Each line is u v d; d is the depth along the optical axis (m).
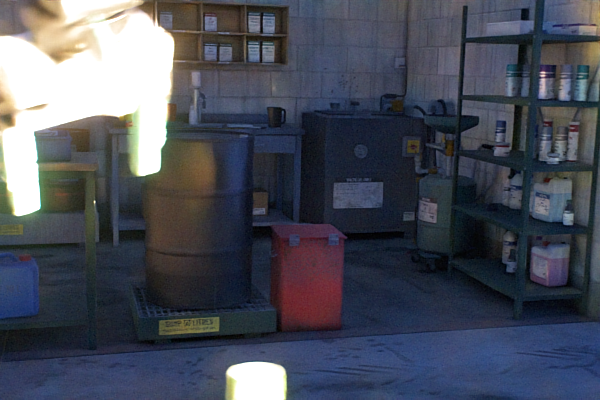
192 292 4.214
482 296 5.186
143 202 6.613
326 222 6.613
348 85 7.247
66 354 3.980
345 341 4.265
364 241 6.723
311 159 6.893
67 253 6.043
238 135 4.547
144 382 3.657
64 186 6.253
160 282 4.264
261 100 7.057
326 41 7.129
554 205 4.861
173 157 4.120
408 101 7.307
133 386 3.609
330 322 4.427
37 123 0.561
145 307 4.648
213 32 6.655
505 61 5.678
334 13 7.109
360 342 4.256
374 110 7.350
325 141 6.508
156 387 3.604
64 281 5.282
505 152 5.085
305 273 4.353
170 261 4.212
